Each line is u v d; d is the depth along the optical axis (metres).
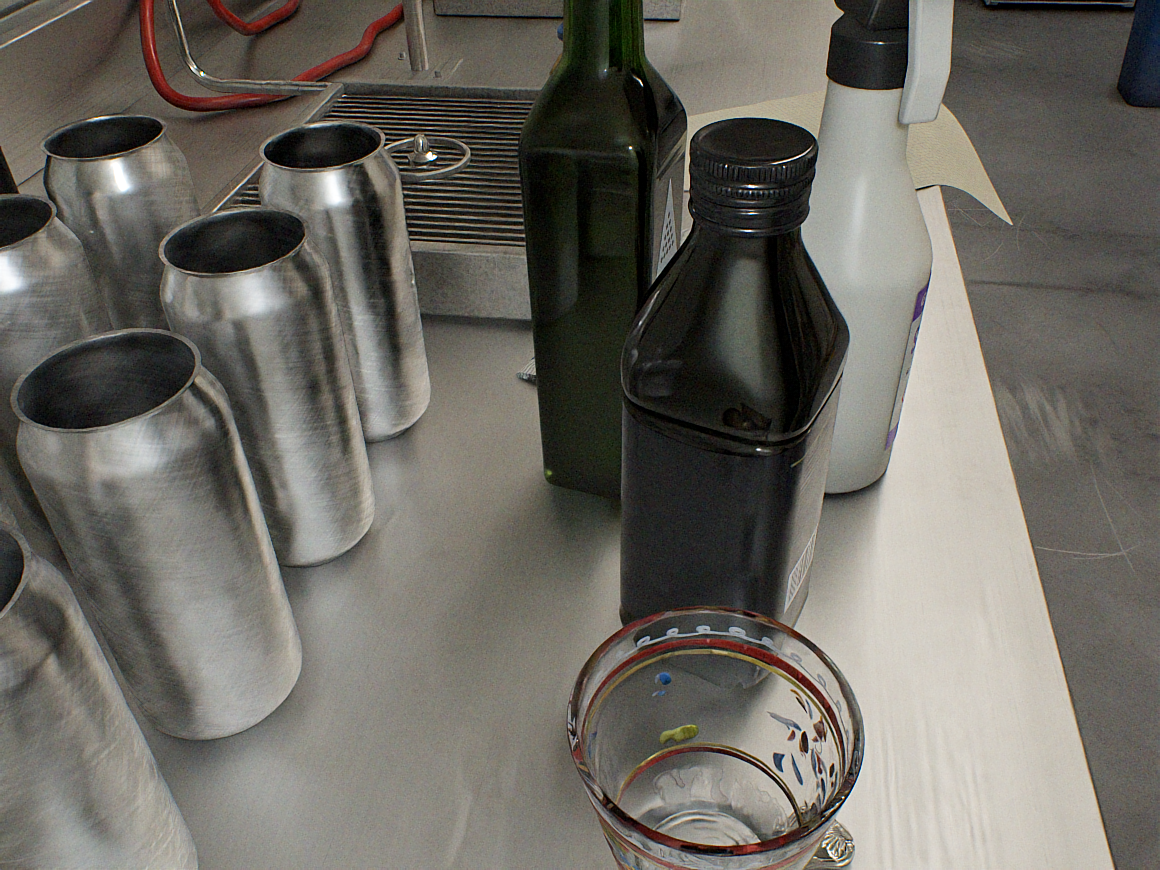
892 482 0.505
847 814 0.364
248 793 0.378
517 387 0.578
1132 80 3.228
